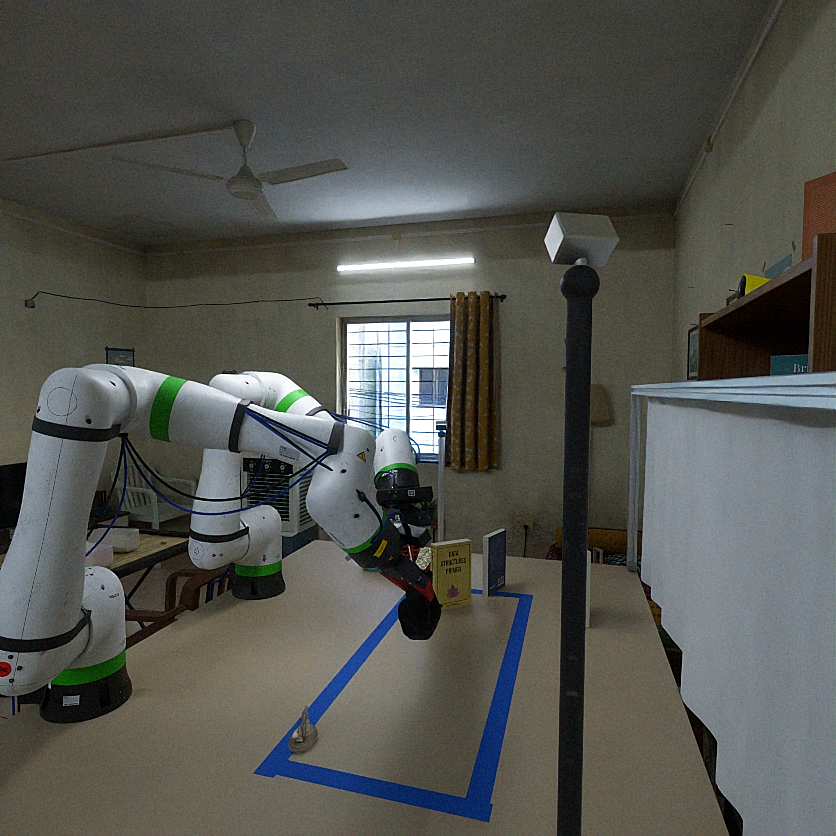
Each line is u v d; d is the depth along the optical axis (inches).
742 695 31.86
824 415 21.61
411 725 40.26
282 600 63.83
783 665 25.13
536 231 167.89
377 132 115.71
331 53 88.50
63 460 33.55
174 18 80.31
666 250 157.95
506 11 78.44
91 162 131.97
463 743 38.25
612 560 131.39
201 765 35.88
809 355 29.02
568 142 119.90
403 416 187.24
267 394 60.05
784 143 69.63
